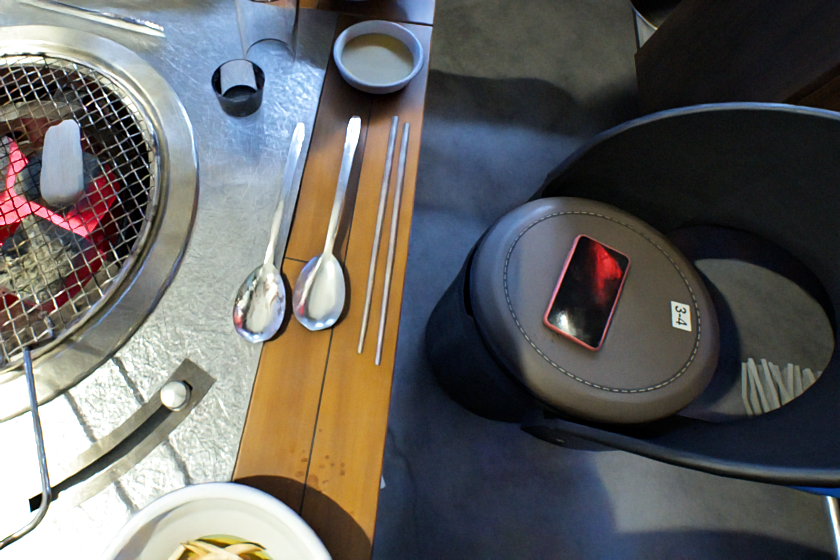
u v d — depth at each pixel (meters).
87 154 0.546
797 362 1.062
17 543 0.354
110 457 0.395
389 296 0.421
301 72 0.534
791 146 0.613
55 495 0.385
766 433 0.573
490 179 1.289
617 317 0.704
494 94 1.409
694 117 0.657
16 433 0.386
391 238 0.442
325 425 0.379
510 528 0.951
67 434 0.384
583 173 0.797
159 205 0.471
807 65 0.818
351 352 0.402
